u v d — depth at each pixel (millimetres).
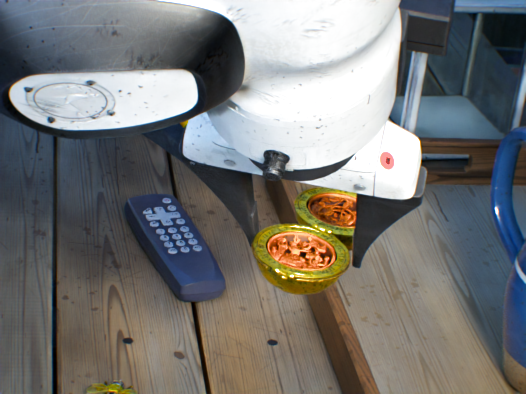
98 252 1110
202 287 1048
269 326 1036
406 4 619
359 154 608
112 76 454
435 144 1253
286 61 477
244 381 967
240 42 464
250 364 987
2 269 1069
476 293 1099
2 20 442
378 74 518
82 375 952
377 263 1127
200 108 481
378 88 526
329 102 513
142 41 444
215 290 1054
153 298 1055
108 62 445
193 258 1076
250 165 632
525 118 1468
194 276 1051
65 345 983
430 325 1047
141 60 446
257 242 737
